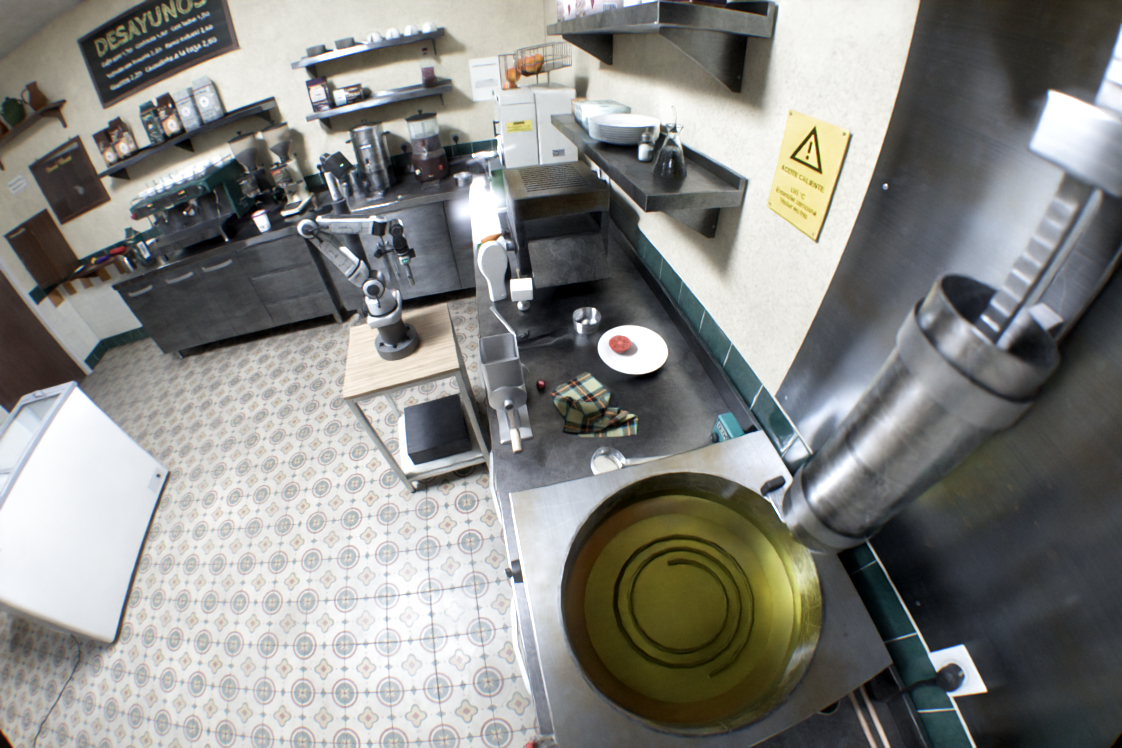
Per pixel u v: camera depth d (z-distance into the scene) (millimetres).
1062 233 108
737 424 831
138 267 1997
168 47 1468
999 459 307
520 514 594
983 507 325
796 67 517
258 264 2186
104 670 860
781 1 484
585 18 800
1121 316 161
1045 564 230
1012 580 269
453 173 2508
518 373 786
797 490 330
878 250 465
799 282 665
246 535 1527
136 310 2054
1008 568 278
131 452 1456
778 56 546
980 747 237
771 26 522
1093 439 193
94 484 1160
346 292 2523
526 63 1454
